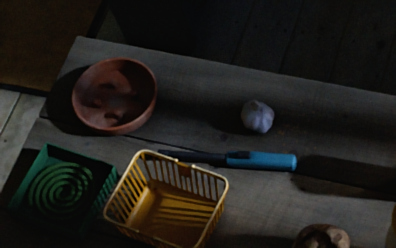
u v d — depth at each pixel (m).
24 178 1.694
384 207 1.600
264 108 1.685
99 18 2.894
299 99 1.738
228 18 2.829
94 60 1.853
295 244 1.494
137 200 1.660
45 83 2.784
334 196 1.624
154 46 2.793
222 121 1.736
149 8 2.618
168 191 1.671
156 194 1.672
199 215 1.638
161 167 1.641
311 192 1.634
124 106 1.777
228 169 1.682
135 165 1.629
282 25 2.786
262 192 1.648
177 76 1.804
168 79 1.804
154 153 1.623
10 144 2.701
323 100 1.729
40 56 2.840
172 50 2.783
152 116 1.764
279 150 1.687
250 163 1.657
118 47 1.862
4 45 2.882
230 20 2.824
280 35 2.768
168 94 1.785
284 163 1.645
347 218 1.599
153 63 1.829
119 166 1.717
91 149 1.745
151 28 2.709
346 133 1.686
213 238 1.615
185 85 1.791
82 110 1.787
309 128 1.702
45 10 2.933
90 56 1.860
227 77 1.787
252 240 1.602
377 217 1.592
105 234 1.655
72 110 1.798
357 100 1.719
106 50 1.862
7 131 2.726
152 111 1.757
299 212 1.617
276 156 1.652
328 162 1.660
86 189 1.687
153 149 1.726
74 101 1.769
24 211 1.691
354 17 2.764
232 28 2.807
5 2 2.974
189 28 2.683
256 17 2.815
